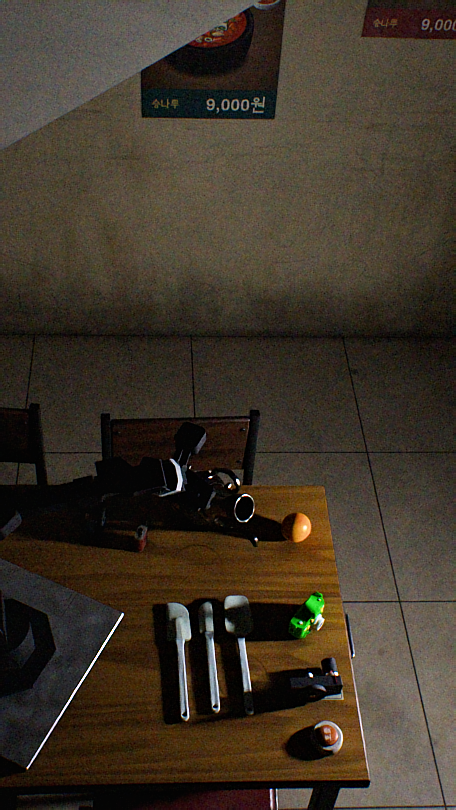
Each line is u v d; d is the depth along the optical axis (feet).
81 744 5.847
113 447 7.326
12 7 6.014
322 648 6.394
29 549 6.806
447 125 10.083
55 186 10.347
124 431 7.204
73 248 10.950
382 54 9.478
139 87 9.579
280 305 11.738
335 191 10.585
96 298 11.501
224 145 10.094
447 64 9.597
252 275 11.373
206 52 9.347
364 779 5.805
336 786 5.832
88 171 10.234
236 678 6.204
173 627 6.403
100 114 9.766
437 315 12.006
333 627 6.510
